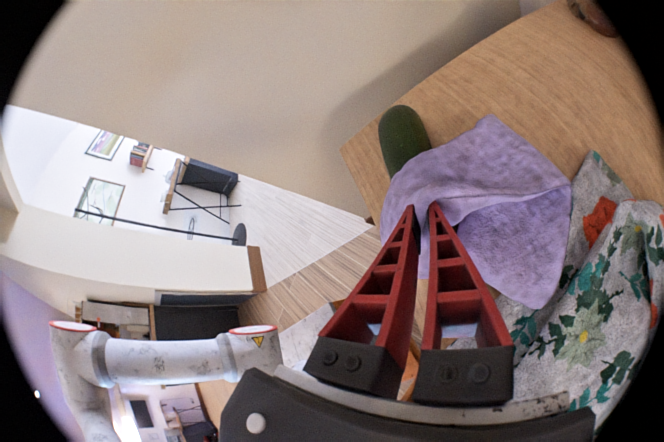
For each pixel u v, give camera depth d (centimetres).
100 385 9.0
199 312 144.1
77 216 79.2
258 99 29.0
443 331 5.3
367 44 24.7
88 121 14.2
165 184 179.1
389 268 6.7
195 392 280.2
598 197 5.2
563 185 6.3
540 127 9.4
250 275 145.3
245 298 158.7
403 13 19.6
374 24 21.4
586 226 5.9
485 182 10.2
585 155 6.3
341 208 72.1
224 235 213.5
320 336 5.2
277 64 24.6
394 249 7.8
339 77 29.7
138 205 142.2
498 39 11.1
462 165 11.6
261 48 21.3
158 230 151.7
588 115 5.3
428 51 26.8
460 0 15.7
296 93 30.4
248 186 207.7
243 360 29.7
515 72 10.5
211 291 117.2
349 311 6.0
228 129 31.8
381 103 37.0
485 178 10.4
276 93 29.2
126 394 149.3
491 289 11.3
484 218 9.8
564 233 6.5
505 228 9.1
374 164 20.7
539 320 7.5
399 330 5.1
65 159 71.2
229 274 131.7
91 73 8.9
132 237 85.4
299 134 38.8
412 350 54.2
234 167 40.3
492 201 7.8
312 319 47.4
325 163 49.1
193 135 29.6
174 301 115.2
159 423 159.0
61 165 66.4
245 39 19.2
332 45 23.9
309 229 127.7
